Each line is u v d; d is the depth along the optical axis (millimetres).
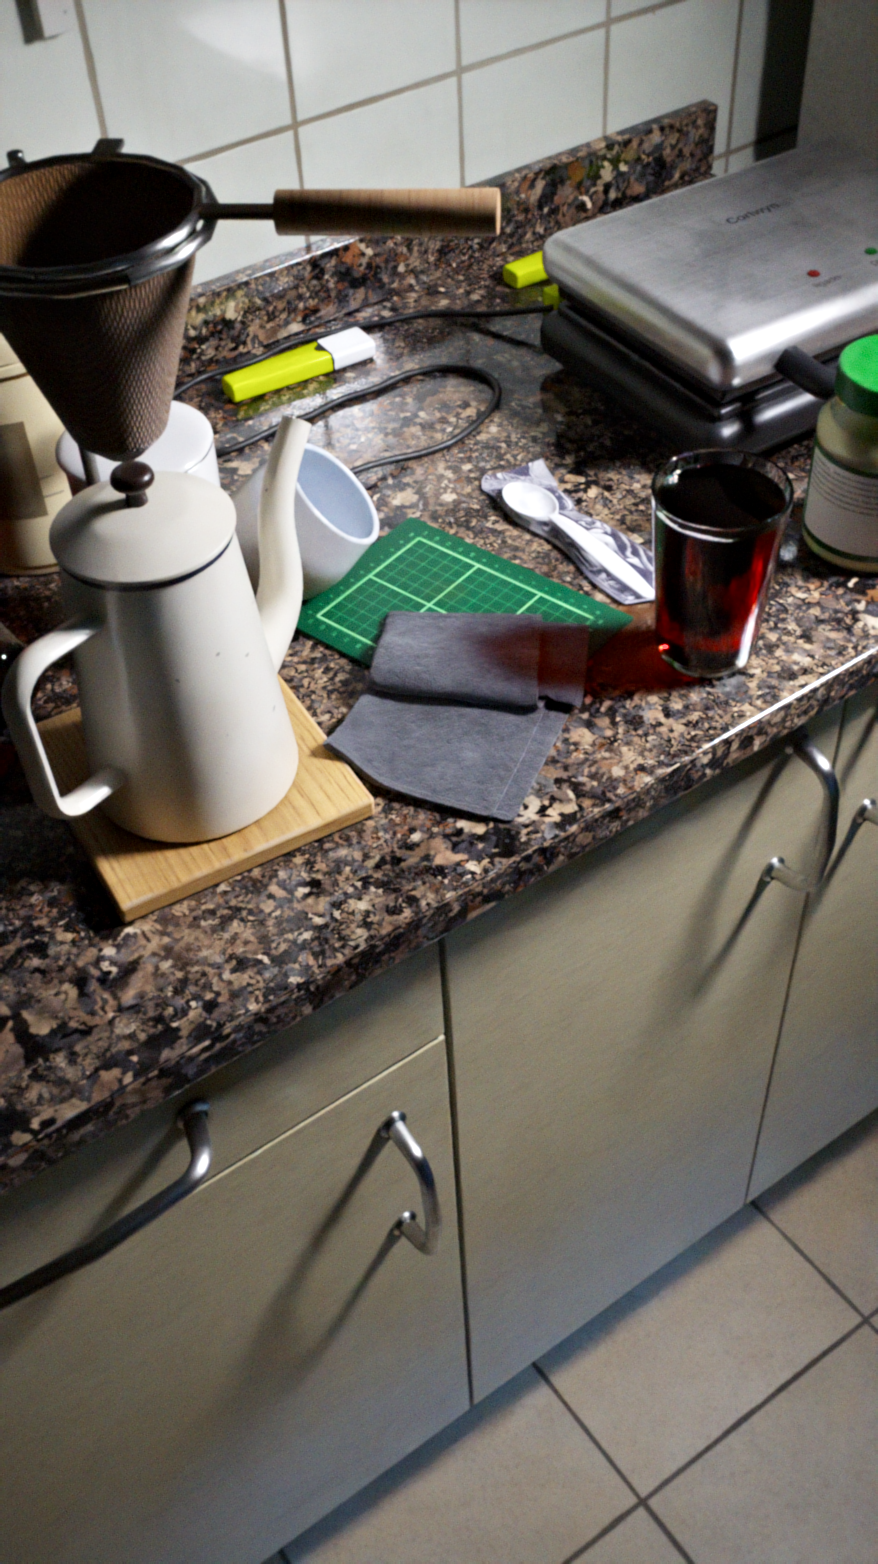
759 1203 1658
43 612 985
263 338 1200
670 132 1327
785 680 908
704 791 970
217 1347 1015
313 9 1087
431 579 986
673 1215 1388
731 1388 1520
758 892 1102
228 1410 1079
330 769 854
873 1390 1512
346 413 1133
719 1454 1476
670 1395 1518
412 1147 965
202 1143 820
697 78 1335
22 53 986
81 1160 804
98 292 593
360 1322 1124
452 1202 1099
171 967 780
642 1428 1497
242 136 1111
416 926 800
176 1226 898
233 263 1168
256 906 805
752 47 1352
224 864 810
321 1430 1197
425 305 1239
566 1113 1126
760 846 1062
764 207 1104
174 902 810
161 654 737
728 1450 1479
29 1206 801
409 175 1216
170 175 651
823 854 1025
